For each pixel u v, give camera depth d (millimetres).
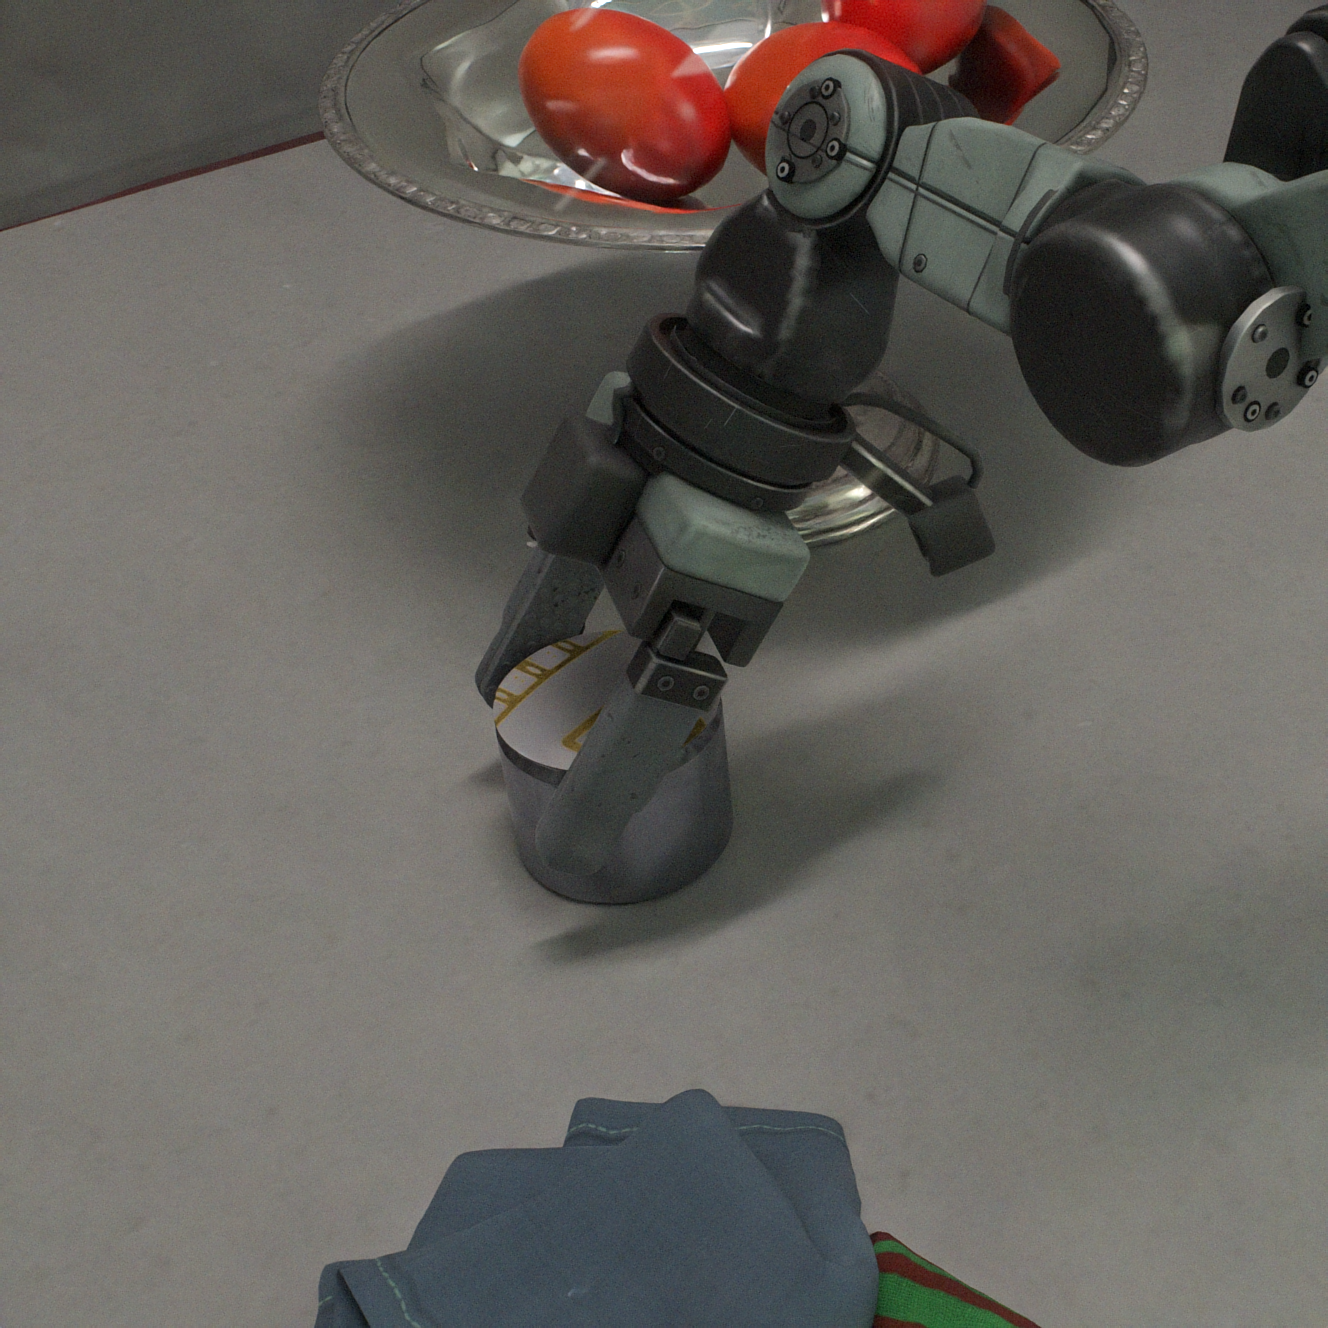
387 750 612
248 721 625
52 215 1130
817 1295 401
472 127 657
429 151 595
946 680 632
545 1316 438
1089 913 552
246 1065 518
